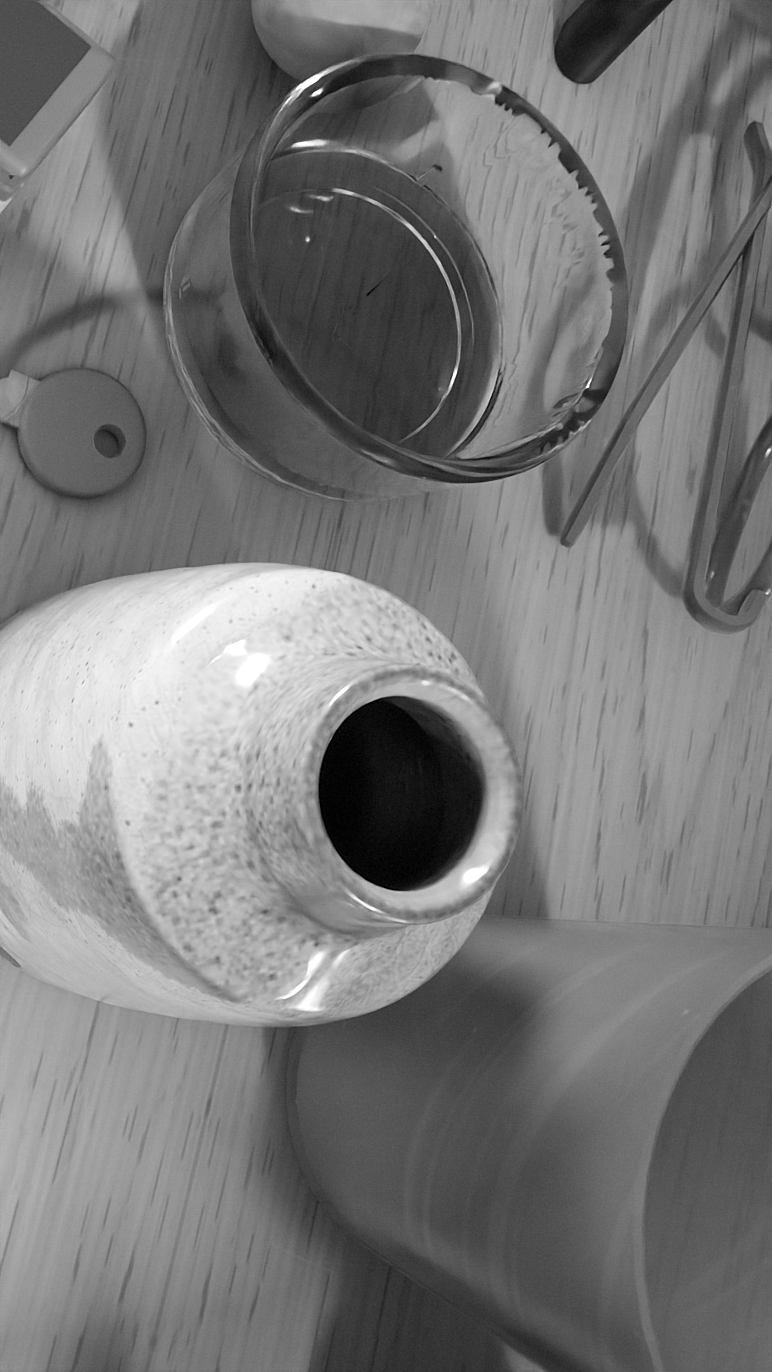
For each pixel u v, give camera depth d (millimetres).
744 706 323
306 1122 278
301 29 302
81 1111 268
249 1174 273
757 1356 291
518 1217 285
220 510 301
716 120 358
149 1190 268
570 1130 291
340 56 303
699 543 294
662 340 339
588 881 304
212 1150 272
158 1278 265
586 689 314
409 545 310
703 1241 293
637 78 354
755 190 326
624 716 315
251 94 324
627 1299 287
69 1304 260
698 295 316
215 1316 266
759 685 325
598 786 309
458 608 310
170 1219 268
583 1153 291
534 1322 281
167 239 311
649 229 345
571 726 311
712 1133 299
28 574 287
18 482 291
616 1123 294
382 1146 281
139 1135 269
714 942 309
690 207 350
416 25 304
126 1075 271
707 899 310
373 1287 274
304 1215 274
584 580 319
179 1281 266
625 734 314
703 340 342
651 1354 285
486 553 315
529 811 304
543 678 312
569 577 319
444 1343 275
